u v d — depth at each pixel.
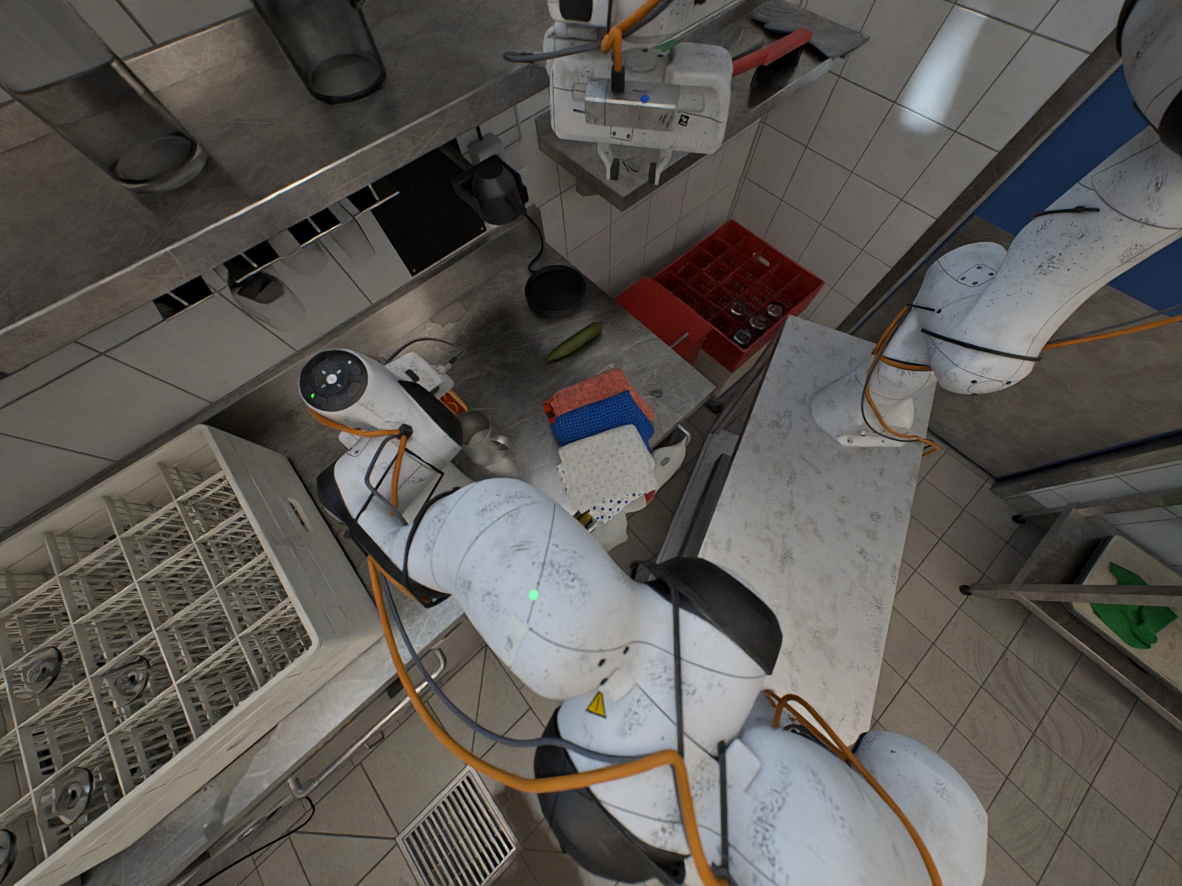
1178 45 0.285
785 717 0.601
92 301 0.370
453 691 1.459
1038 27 0.875
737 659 0.242
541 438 0.857
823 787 0.213
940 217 1.209
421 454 0.429
